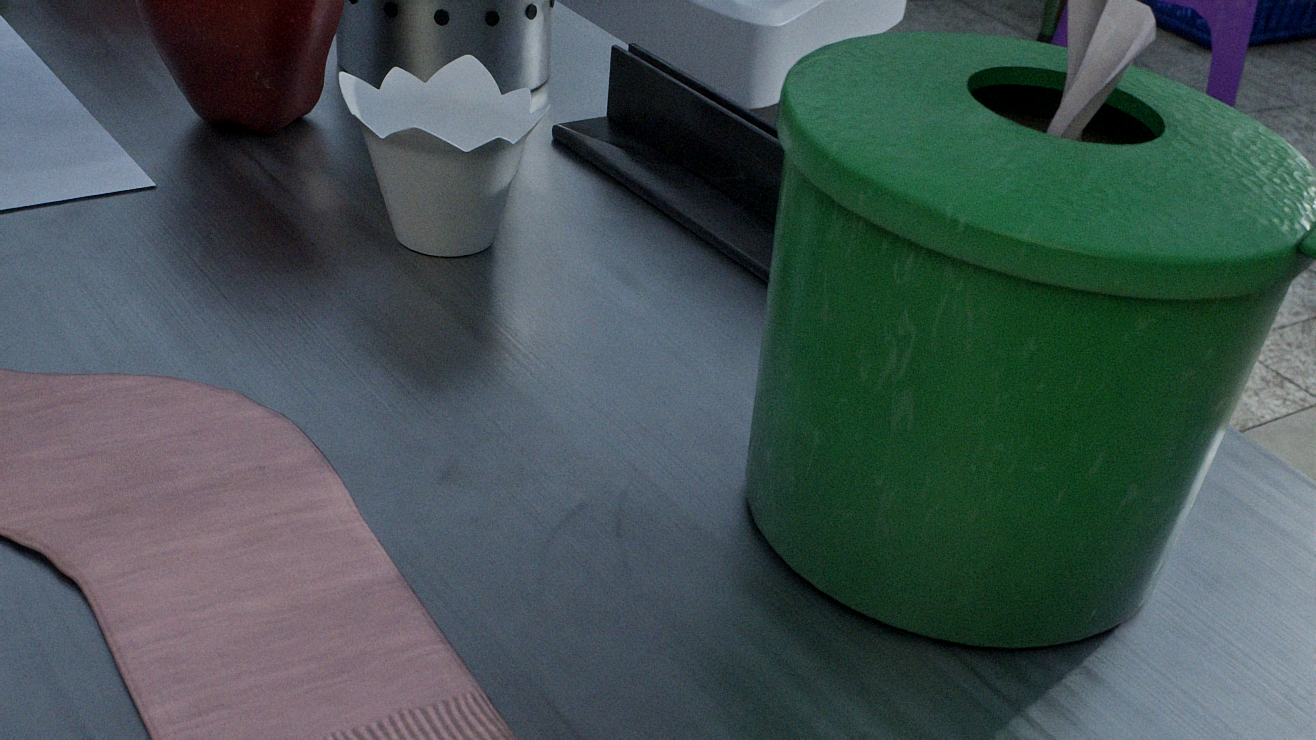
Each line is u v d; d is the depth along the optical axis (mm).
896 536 347
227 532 353
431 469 390
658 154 560
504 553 367
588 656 342
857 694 346
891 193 294
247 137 534
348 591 343
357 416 404
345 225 491
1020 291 296
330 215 495
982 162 300
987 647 367
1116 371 308
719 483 405
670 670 343
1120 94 346
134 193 488
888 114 314
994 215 288
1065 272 289
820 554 364
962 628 359
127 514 352
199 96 520
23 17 596
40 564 339
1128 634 380
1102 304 296
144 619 325
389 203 473
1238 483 447
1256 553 418
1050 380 309
